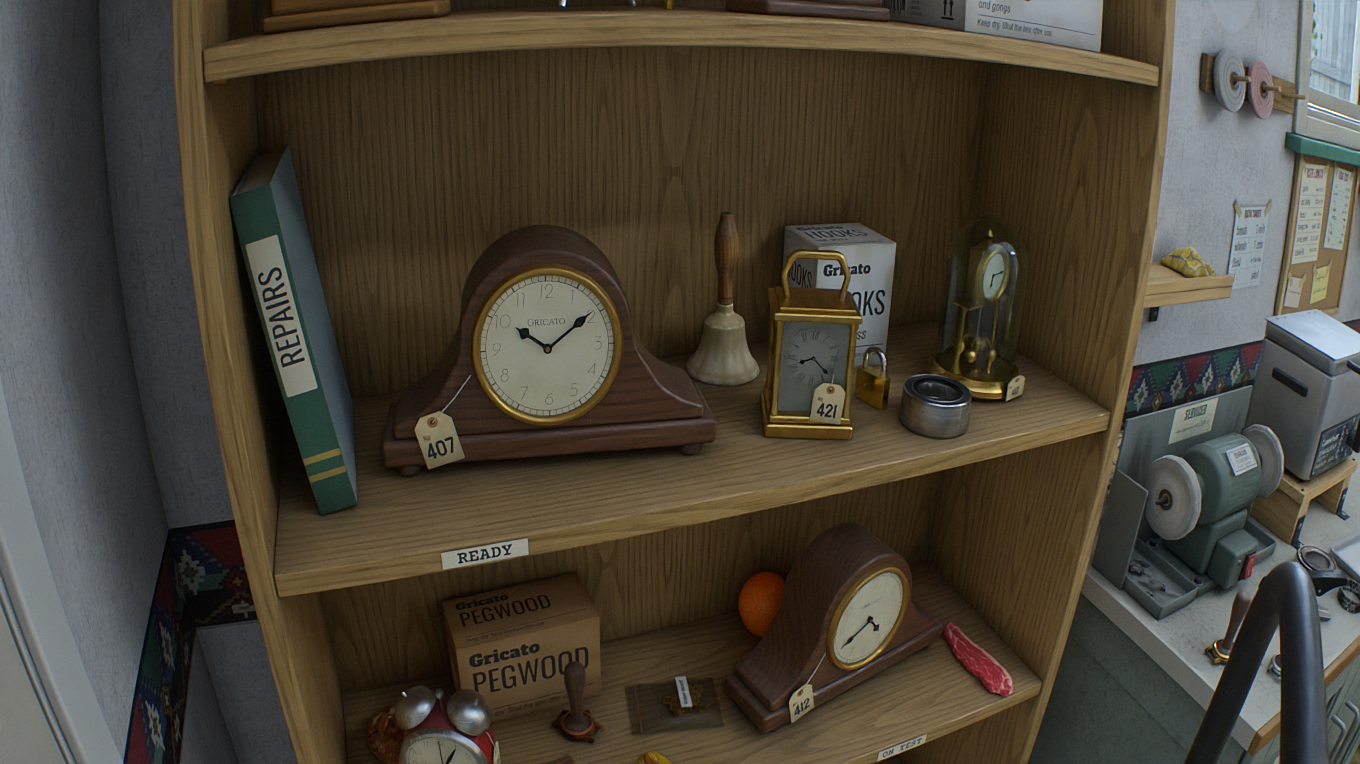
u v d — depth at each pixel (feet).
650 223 3.047
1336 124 4.597
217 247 1.691
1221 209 4.269
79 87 2.003
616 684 3.407
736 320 3.042
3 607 1.323
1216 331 4.621
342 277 2.723
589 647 3.243
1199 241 4.273
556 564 3.414
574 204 2.924
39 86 1.665
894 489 3.927
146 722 2.143
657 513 2.334
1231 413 3.713
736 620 3.776
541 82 2.733
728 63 2.932
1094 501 3.034
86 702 1.609
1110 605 3.444
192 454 2.775
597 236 2.995
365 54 1.666
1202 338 4.579
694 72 2.902
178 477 2.781
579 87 2.784
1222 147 4.106
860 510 3.895
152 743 2.153
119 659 2.020
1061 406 2.941
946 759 4.110
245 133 2.189
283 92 2.443
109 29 2.175
